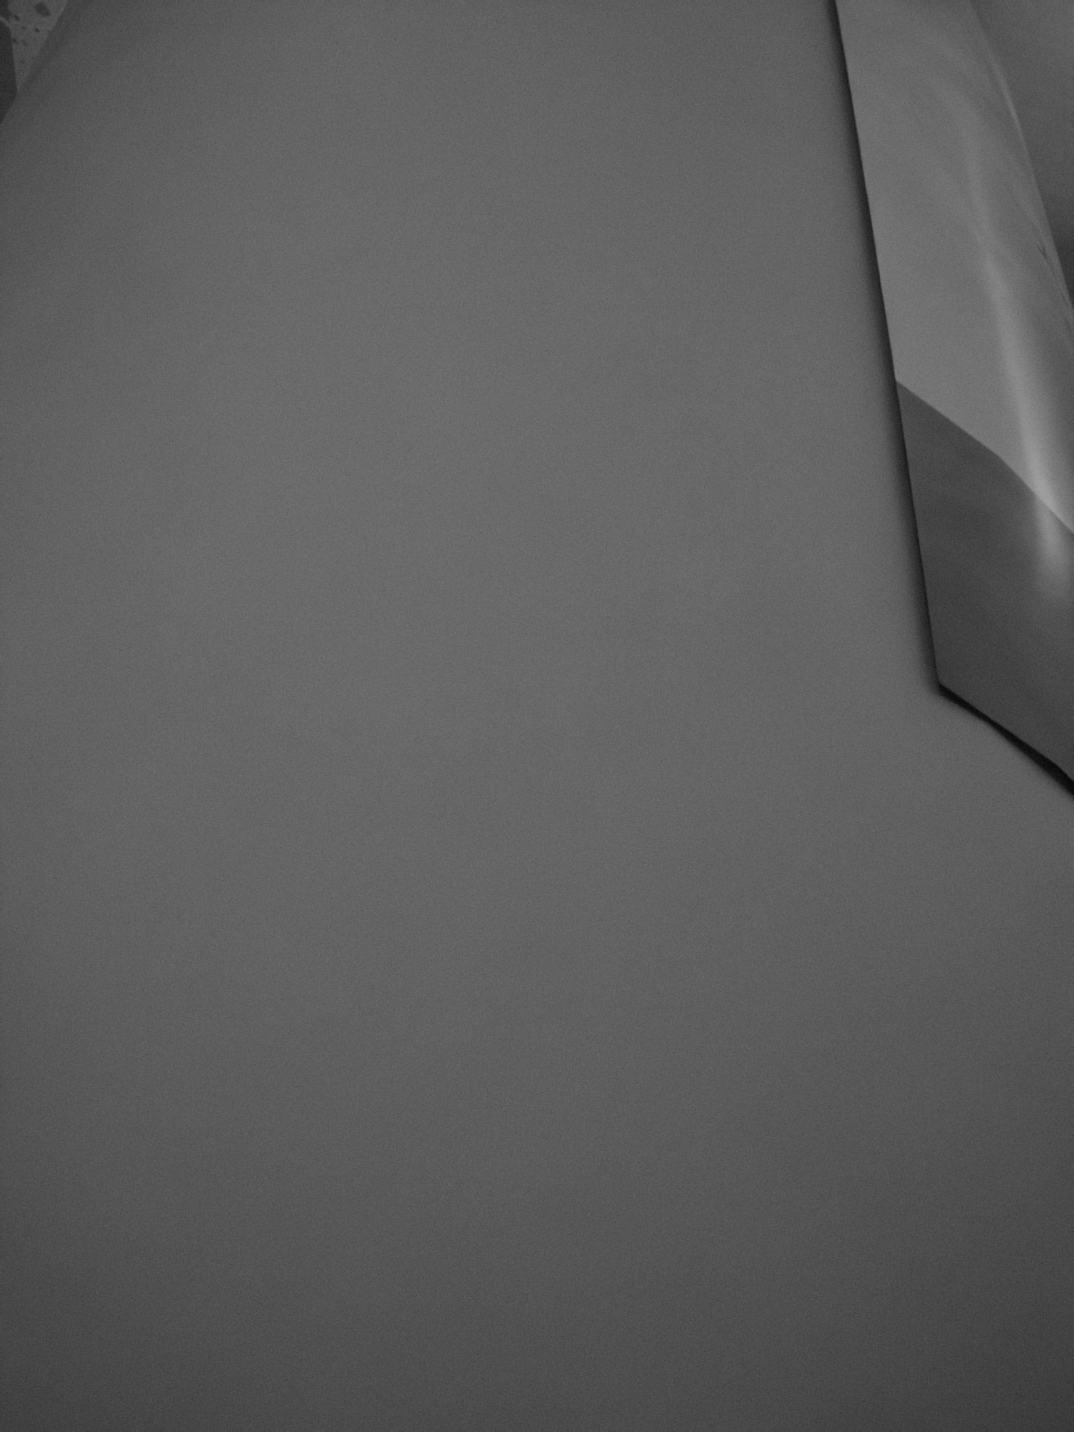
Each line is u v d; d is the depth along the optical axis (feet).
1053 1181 0.283
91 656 0.326
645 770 0.309
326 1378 0.230
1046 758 0.359
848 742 0.329
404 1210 0.248
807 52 0.520
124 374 0.390
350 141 0.445
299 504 0.348
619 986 0.278
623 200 0.431
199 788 0.300
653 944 0.285
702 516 0.358
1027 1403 0.253
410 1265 0.242
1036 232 0.558
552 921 0.283
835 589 0.357
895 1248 0.261
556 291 0.400
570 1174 0.254
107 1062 0.265
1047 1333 0.263
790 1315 0.247
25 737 0.315
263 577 0.335
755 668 0.333
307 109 0.460
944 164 0.516
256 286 0.404
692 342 0.398
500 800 0.299
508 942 0.280
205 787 0.300
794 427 0.387
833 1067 0.278
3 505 0.370
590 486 0.356
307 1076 0.261
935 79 0.560
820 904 0.300
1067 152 1.989
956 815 0.329
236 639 0.324
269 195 0.432
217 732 0.309
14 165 0.513
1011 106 0.653
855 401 0.405
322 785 0.299
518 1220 0.248
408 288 0.398
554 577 0.336
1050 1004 0.311
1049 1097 0.295
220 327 0.395
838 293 0.434
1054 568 0.407
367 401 0.369
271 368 0.381
